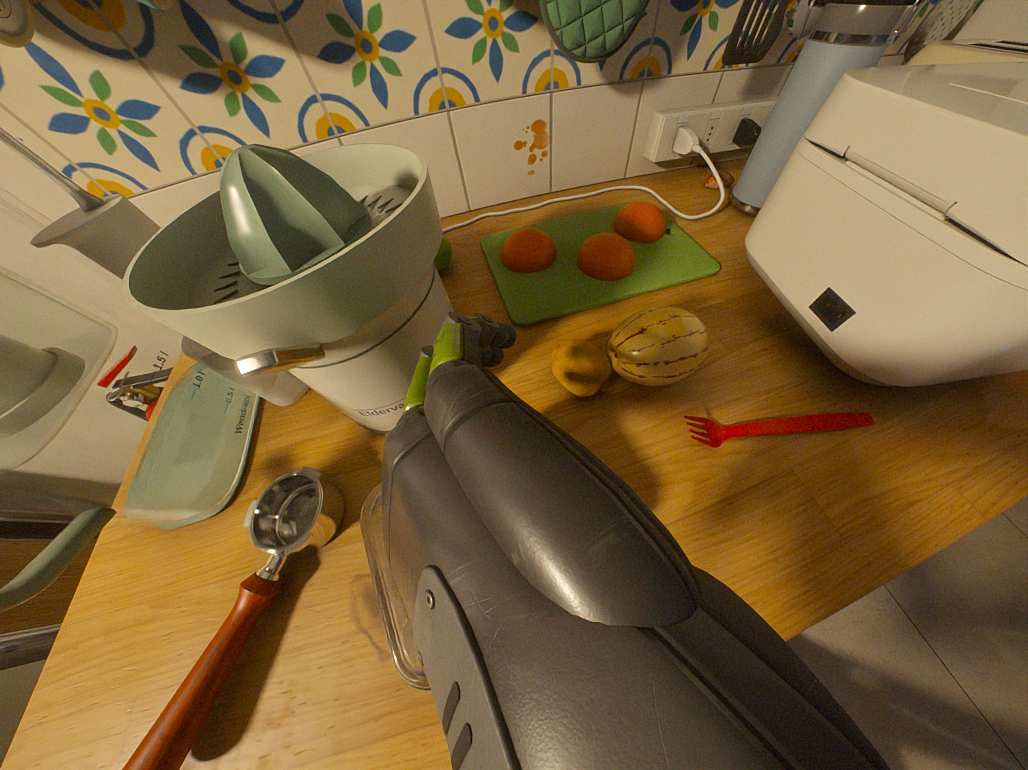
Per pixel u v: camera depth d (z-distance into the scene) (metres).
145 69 0.239
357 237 0.154
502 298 0.350
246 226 0.129
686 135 0.412
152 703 0.167
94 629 0.191
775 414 0.247
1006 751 0.551
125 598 0.202
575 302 0.330
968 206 0.141
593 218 0.423
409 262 0.142
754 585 0.182
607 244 0.331
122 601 0.201
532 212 0.459
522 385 0.286
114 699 0.168
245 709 0.164
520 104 0.368
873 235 0.188
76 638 0.188
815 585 0.177
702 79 0.397
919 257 0.165
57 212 0.301
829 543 0.189
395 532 0.066
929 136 0.151
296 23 0.250
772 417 0.246
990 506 0.188
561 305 0.329
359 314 0.133
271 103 0.290
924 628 0.688
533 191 0.479
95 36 0.214
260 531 0.200
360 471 0.251
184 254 0.156
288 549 0.187
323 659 0.178
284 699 0.166
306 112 0.306
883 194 0.178
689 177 0.497
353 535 0.221
